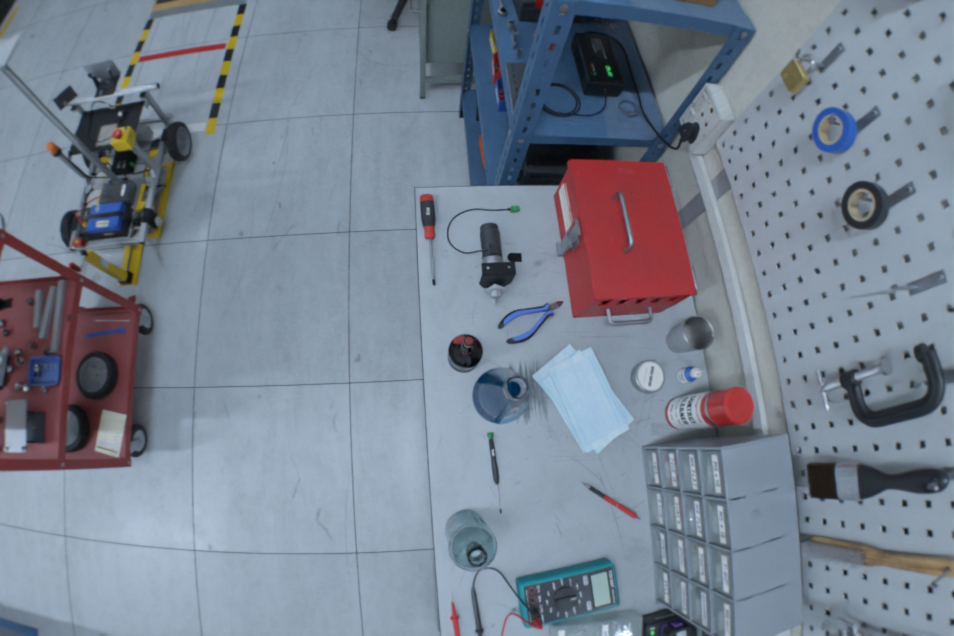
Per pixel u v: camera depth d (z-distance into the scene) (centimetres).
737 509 55.2
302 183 180.1
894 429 43.2
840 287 54.6
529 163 118.3
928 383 36.0
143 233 147.5
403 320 166.3
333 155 185.2
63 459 95.2
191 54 198.8
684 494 67.7
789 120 59.4
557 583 70.0
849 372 47.7
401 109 195.0
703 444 66.8
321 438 151.3
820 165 54.6
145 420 146.7
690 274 78.4
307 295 166.2
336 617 133.2
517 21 104.6
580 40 97.6
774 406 69.0
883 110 42.1
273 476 145.9
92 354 131.4
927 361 36.0
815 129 50.1
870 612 41.5
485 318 87.9
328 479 147.4
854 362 50.5
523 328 87.9
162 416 147.9
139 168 157.5
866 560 43.1
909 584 37.7
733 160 74.6
